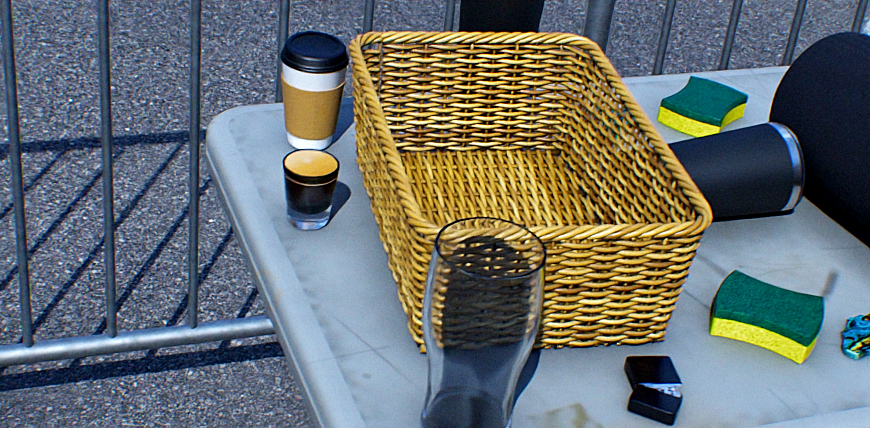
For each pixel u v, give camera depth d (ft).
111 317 6.586
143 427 6.831
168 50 10.448
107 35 5.825
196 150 6.256
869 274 4.174
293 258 3.926
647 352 3.718
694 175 4.167
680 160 4.176
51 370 7.129
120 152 9.084
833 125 4.226
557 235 3.400
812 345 3.769
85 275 7.870
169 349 7.377
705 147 4.223
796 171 4.257
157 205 8.580
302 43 4.339
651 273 3.559
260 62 10.436
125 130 9.339
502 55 4.406
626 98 4.078
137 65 10.182
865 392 3.666
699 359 3.715
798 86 4.367
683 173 3.714
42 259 7.961
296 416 7.020
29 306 6.409
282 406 7.075
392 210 3.721
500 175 4.402
